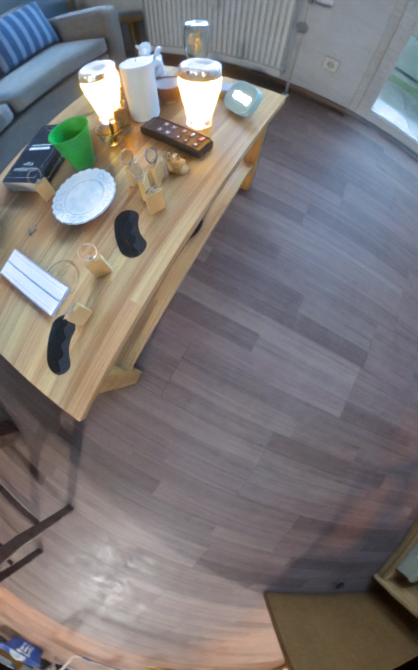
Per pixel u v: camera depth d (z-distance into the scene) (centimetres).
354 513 63.1
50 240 41.3
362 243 88.9
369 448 70.0
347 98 98.8
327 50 76.6
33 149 43.3
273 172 95.9
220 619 48.0
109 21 64.8
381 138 108.3
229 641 40.6
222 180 44.6
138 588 53.8
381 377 76.3
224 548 61.1
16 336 37.0
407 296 83.9
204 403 74.6
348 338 79.8
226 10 68.4
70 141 35.3
